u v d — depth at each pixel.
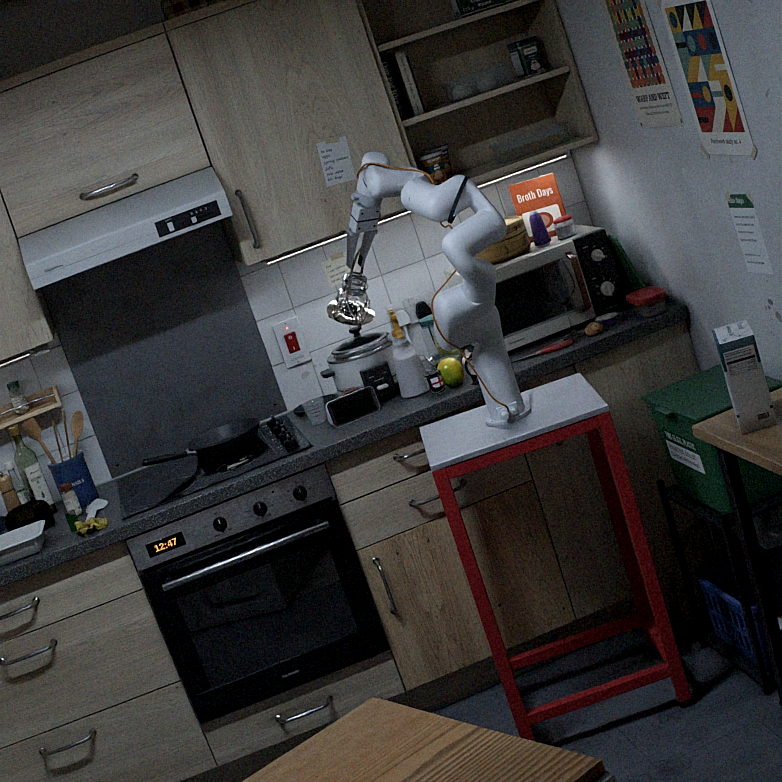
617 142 4.205
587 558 4.247
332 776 2.343
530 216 4.314
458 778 2.194
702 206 3.779
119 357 4.431
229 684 4.049
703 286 3.978
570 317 4.310
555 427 3.580
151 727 4.043
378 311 4.585
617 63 3.970
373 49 4.148
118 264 4.386
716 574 4.009
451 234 3.456
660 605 3.695
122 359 4.434
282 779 2.392
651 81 3.786
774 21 3.007
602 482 4.005
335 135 4.145
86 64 3.961
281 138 4.113
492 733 2.300
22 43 4.226
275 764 2.457
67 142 3.985
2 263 3.998
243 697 4.064
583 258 4.290
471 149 4.556
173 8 4.095
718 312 3.941
